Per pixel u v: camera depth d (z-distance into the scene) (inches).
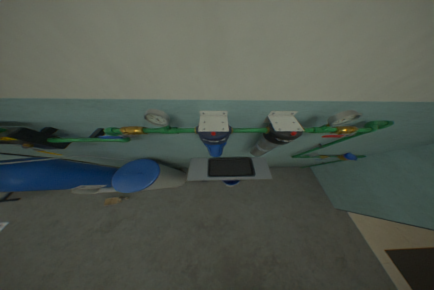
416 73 9.39
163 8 5.62
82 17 5.86
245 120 15.94
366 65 8.64
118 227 46.21
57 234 44.28
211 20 6.07
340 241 45.29
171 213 49.88
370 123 15.23
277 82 9.95
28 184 18.87
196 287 36.78
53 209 49.62
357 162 44.21
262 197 55.25
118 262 39.89
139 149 27.97
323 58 8.08
